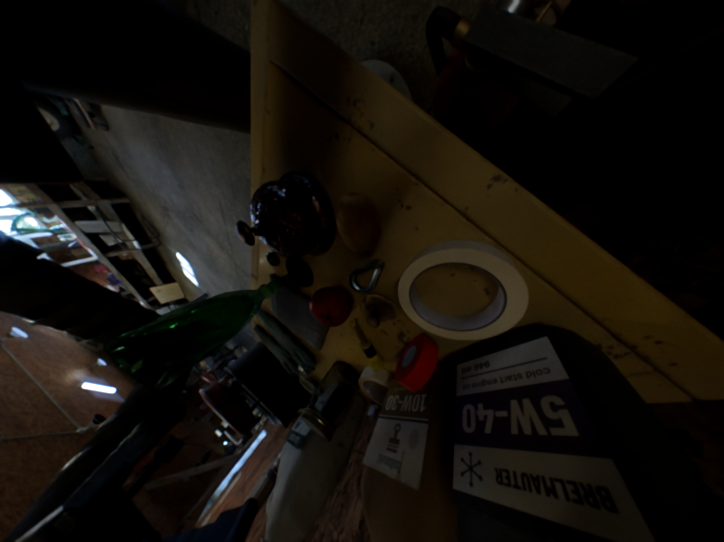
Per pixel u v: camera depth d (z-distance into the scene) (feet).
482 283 0.515
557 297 0.442
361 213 0.458
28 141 0.687
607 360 0.392
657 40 1.499
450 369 0.732
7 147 0.666
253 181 0.797
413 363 0.606
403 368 0.668
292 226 0.559
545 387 0.354
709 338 0.352
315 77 0.459
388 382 0.984
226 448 26.910
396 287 0.683
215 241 8.317
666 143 1.259
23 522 0.616
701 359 0.372
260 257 1.103
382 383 0.993
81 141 9.676
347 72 0.421
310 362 1.500
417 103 2.438
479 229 0.456
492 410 0.410
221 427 7.004
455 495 0.358
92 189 12.191
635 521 0.198
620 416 0.276
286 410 3.195
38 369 9.578
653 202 1.288
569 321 0.456
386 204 0.537
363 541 1.217
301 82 0.483
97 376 13.929
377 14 2.205
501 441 0.355
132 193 10.889
